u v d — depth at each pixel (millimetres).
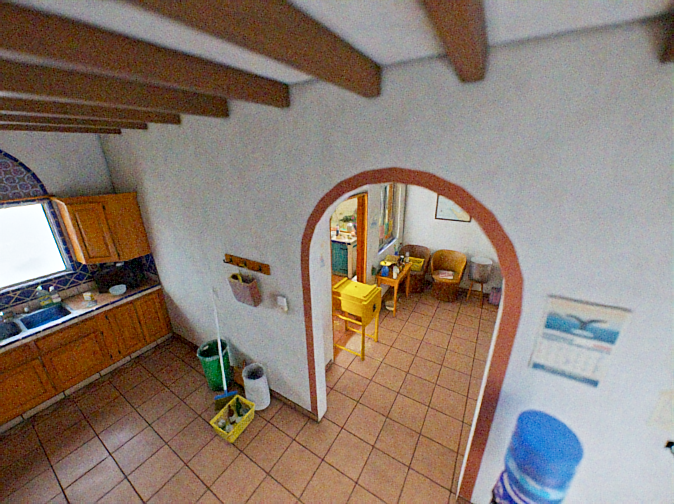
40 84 1159
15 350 2504
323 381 2566
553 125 1076
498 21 899
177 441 2447
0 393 2448
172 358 3486
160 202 2957
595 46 948
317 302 2233
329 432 2513
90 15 793
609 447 1317
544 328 1316
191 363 3396
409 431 2503
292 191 1908
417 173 1418
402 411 2704
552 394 1389
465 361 3335
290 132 1765
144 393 2963
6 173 2674
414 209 5019
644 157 967
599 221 1089
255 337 2754
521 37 1026
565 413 1383
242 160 2079
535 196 1179
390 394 2902
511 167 1194
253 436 2487
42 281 3032
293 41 794
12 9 698
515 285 1329
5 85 1073
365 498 2010
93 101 1328
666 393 1133
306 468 2219
